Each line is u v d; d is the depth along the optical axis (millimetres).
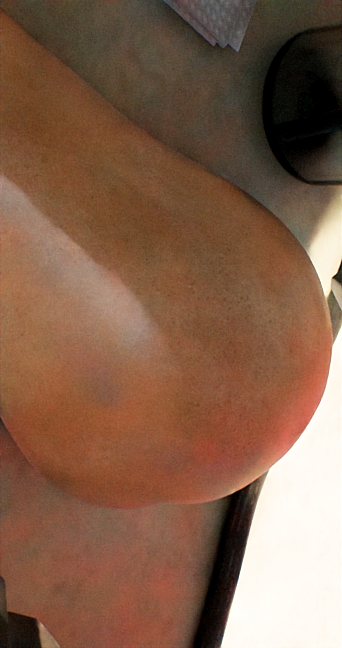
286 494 277
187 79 235
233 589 254
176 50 231
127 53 221
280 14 256
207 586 257
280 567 278
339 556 299
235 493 258
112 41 217
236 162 250
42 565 217
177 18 231
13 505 210
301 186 269
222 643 263
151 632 243
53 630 221
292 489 279
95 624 230
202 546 254
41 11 203
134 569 237
